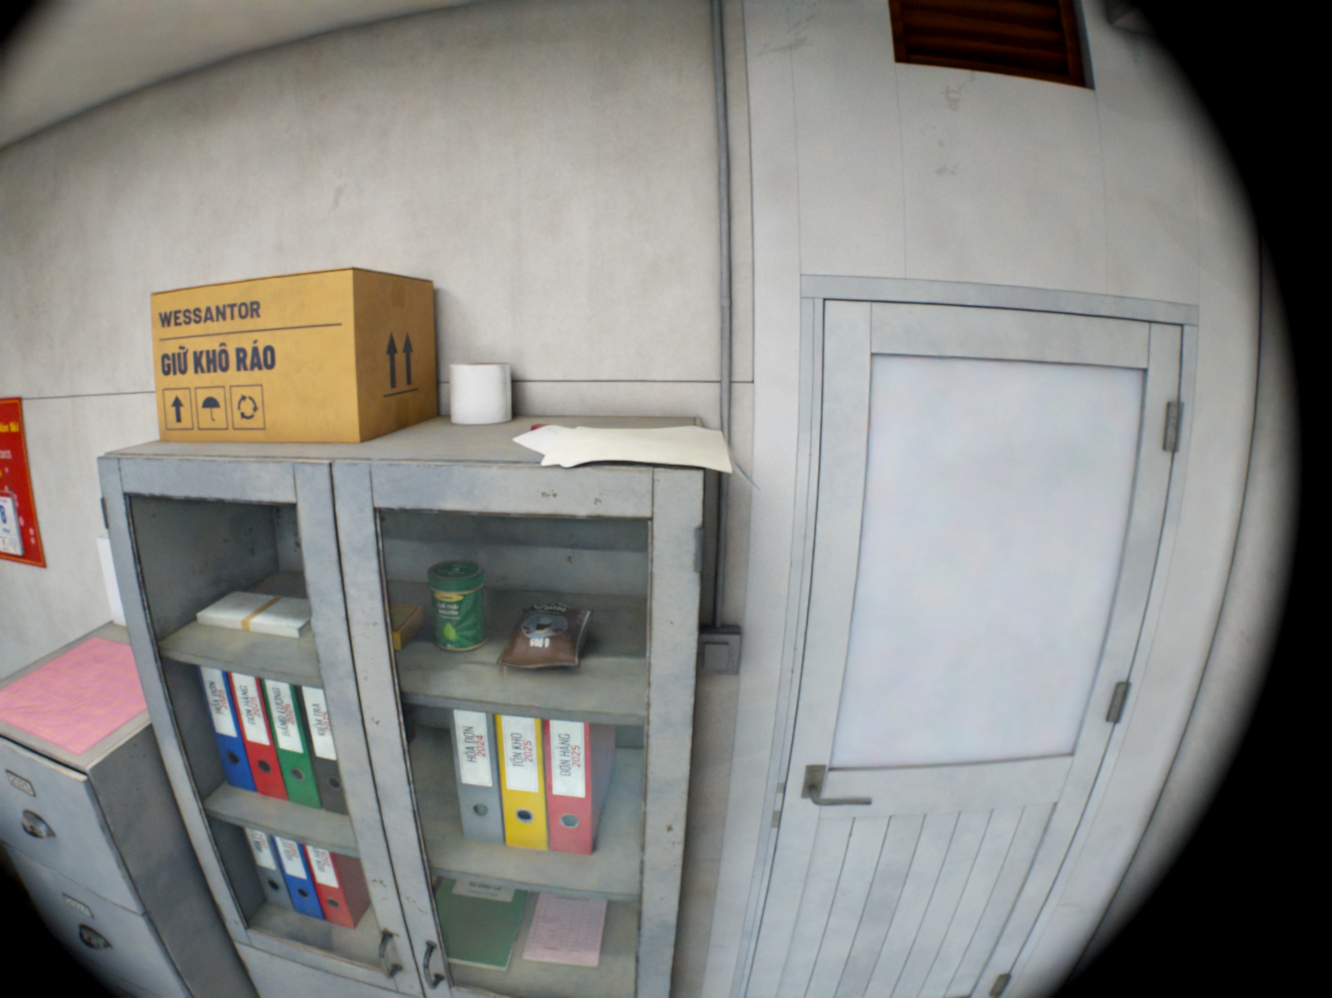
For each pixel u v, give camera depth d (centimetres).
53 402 140.4
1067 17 90.3
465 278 116.8
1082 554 108.3
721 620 119.5
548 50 106.5
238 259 123.8
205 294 90.9
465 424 108.4
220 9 94.1
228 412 93.7
